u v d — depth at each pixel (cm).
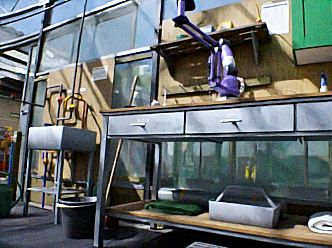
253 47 170.2
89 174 223.4
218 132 118.8
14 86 786.8
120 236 172.2
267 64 176.3
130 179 219.7
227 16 194.4
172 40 197.0
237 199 144.3
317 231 111.8
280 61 172.6
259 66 178.7
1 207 203.2
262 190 128.4
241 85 176.1
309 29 143.9
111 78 241.2
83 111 249.1
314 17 143.3
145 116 138.9
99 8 267.4
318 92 100.1
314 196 273.5
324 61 159.4
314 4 144.0
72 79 267.0
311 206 157.7
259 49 180.1
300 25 145.6
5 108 860.8
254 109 112.4
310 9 144.7
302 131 109.5
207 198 157.8
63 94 270.9
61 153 197.9
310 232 112.5
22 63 615.7
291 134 105.5
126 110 143.0
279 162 352.3
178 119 129.4
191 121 125.9
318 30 141.6
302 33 144.6
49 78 286.8
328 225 116.3
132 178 218.9
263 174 360.3
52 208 241.2
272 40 176.7
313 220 114.5
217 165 392.6
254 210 120.3
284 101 106.4
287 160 347.9
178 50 199.2
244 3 189.3
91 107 248.6
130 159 477.4
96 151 238.8
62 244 146.6
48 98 280.7
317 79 161.0
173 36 214.7
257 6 169.4
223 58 138.9
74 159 223.3
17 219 197.7
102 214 147.2
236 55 187.4
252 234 113.4
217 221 127.4
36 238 153.5
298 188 279.4
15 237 152.9
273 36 176.7
